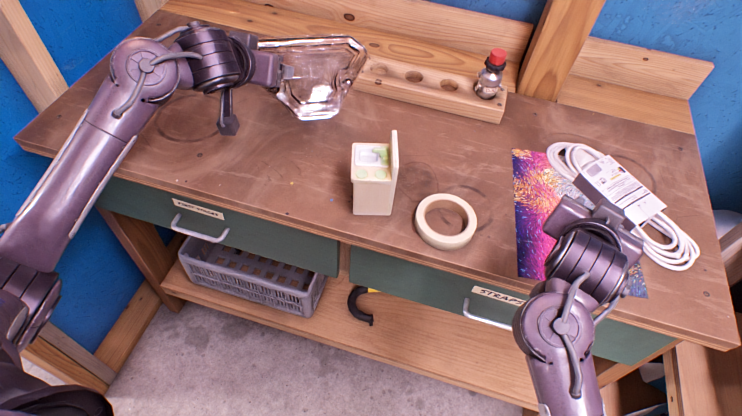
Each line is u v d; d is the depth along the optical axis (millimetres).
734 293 1538
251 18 1133
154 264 1337
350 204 800
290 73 736
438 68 1058
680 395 988
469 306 895
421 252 750
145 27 1081
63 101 911
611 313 721
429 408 1434
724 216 1155
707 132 1117
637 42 1001
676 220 826
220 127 635
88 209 484
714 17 921
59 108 898
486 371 1299
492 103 934
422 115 954
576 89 1043
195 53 523
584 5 840
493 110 925
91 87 941
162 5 1185
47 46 992
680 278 751
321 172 841
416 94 950
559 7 856
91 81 952
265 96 959
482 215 804
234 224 914
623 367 945
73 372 1228
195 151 852
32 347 1063
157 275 1369
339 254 913
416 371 1327
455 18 1056
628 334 806
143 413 1373
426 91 944
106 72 973
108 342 1457
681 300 726
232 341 1523
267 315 1358
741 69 982
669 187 875
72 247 1223
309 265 958
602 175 824
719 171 1192
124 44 486
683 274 756
